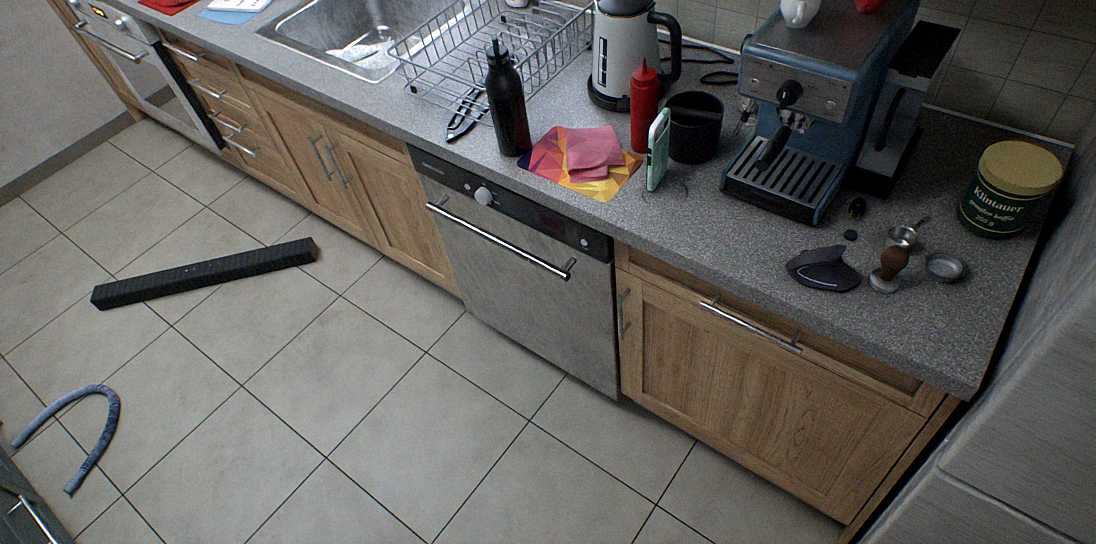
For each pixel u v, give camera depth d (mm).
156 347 2334
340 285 2419
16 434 2168
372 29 2126
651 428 1919
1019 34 1146
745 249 1153
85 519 1946
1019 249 1085
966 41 1206
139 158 3075
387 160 1753
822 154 1199
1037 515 1005
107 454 2079
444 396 2069
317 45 1995
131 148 3134
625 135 1387
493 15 1767
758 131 1254
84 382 2272
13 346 2417
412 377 2128
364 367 2175
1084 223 897
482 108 1491
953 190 1183
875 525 1460
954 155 1238
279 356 2245
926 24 1072
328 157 1881
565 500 1814
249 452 2024
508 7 1784
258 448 2029
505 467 1896
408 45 2044
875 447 1260
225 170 2940
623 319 1539
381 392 2106
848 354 1137
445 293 2336
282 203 2751
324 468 1960
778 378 1320
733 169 1208
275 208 2736
